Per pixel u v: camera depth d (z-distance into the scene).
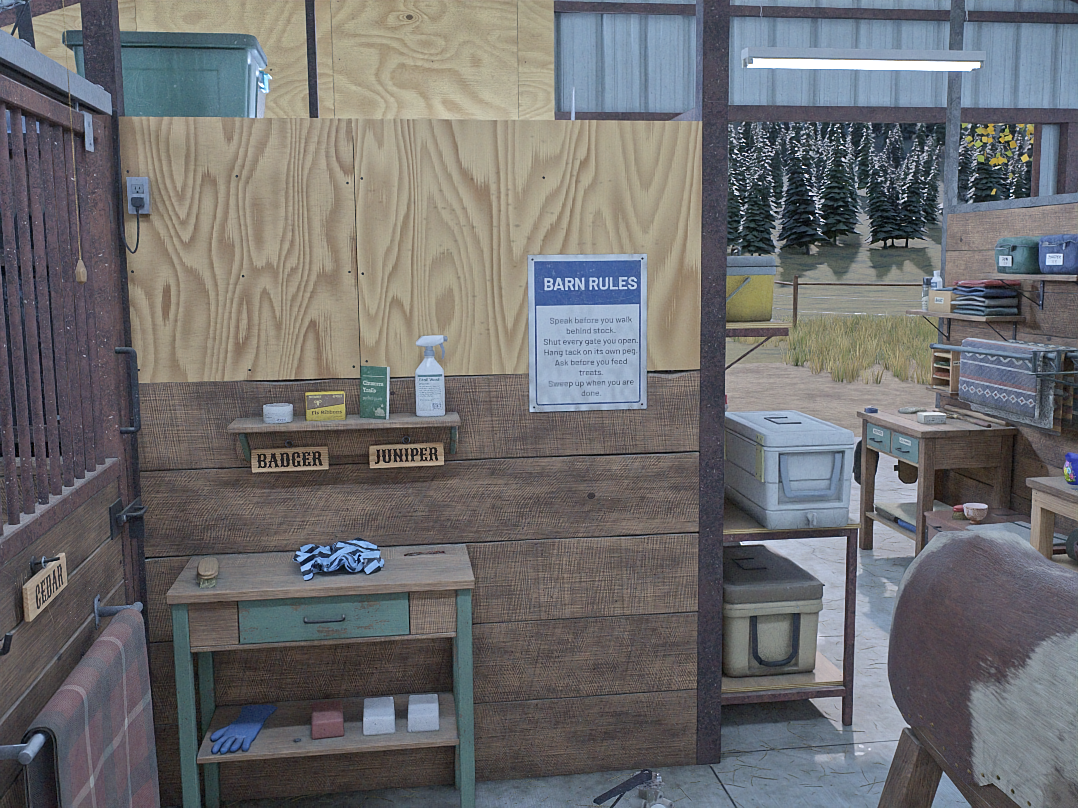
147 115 3.521
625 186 3.472
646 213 3.493
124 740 2.389
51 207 2.415
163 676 3.467
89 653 2.293
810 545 6.648
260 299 3.357
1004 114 7.592
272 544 3.461
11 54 2.128
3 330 2.090
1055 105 7.715
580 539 3.605
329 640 3.141
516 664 3.630
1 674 2.012
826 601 5.558
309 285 3.373
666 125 3.465
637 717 3.716
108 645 2.346
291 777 3.570
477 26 7.011
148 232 3.285
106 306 2.819
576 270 3.482
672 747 3.750
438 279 3.426
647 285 3.524
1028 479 4.744
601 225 3.477
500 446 3.527
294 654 3.518
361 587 3.114
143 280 3.301
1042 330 5.536
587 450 3.569
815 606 4.094
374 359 3.431
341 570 3.256
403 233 3.392
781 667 4.141
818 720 4.127
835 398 13.635
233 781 3.544
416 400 3.367
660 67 7.275
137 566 3.391
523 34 7.060
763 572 4.246
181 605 3.062
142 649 2.548
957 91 6.363
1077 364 4.923
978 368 5.448
